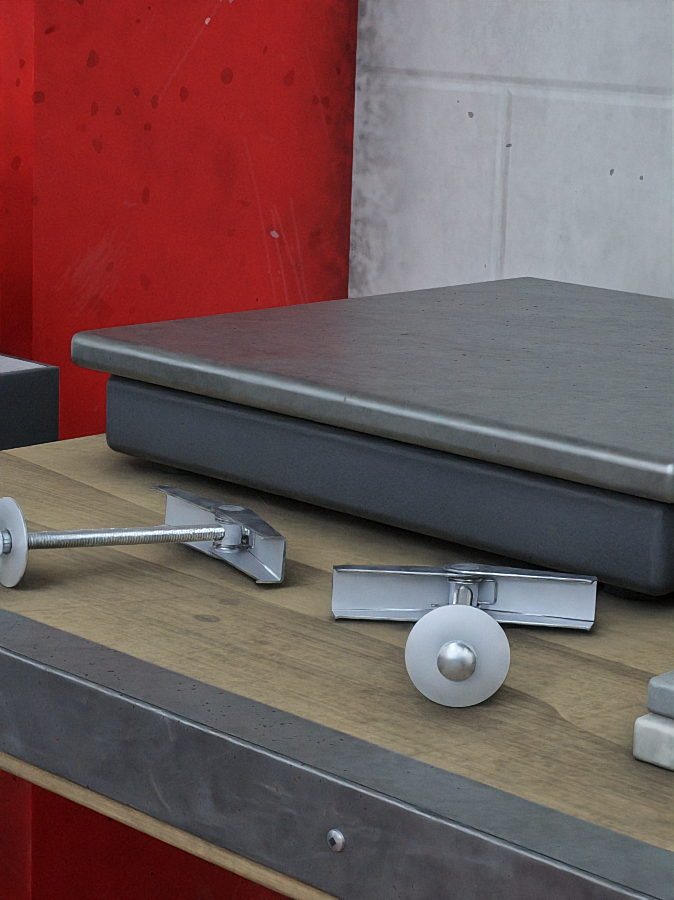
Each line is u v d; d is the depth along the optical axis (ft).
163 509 2.697
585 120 3.983
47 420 3.264
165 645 2.160
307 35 4.251
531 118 4.070
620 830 1.731
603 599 2.371
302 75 4.260
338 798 1.817
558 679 2.097
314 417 2.575
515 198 4.122
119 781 2.021
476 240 4.204
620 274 3.974
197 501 2.513
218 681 2.057
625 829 1.733
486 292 3.345
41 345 3.904
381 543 2.571
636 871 1.647
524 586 2.273
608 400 2.525
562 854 1.675
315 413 2.570
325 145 4.340
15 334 3.921
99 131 3.915
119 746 2.014
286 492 2.673
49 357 3.922
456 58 4.178
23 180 3.845
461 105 4.185
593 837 1.710
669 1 3.821
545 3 4.011
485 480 2.440
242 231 4.216
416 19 4.236
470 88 4.164
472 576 2.246
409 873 1.770
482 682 2.000
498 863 1.700
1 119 3.866
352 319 3.045
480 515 2.452
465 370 2.684
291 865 1.870
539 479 2.389
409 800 1.773
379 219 4.375
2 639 2.156
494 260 4.179
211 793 1.931
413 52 4.252
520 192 4.112
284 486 2.671
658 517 2.283
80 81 3.864
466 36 4.153
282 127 4.245
